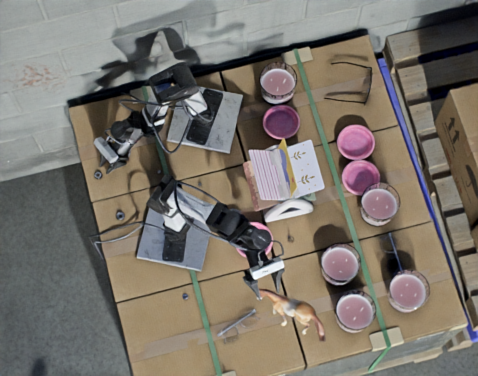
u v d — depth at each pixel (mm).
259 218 3461
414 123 3700
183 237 3306
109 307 4034
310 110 3580
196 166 3521
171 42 3409
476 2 3753
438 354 3905
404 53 3784
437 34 3806
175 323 3357
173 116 3562
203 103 3371
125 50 3377
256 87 3608
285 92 3534
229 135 3538
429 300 3371
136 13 3165
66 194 4178
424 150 3668
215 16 3316
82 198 4172
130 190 3497
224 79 3618
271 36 3565
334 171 3497
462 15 3818
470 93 3410
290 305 2997
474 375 3938
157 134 3325
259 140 3548
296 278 3397
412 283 3325
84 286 4061
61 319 4021
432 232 3441
